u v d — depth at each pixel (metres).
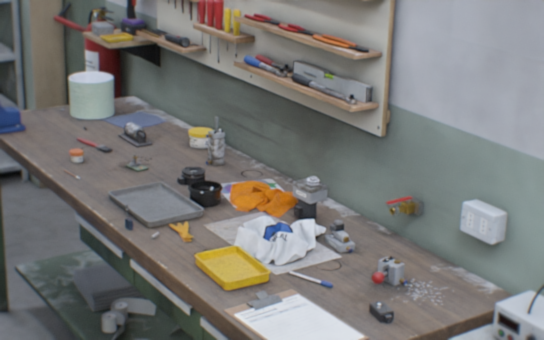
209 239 2.907
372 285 2.643
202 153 3.683
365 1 2.901
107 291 3.944
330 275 2.695
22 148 3.672
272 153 3.534
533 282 2.553
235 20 3.335
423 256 2.838
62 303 3.980
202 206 3.150
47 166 3.486
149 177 3.410
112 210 3.103
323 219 3.087
